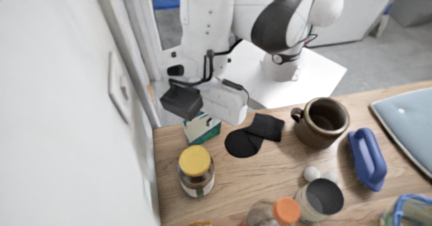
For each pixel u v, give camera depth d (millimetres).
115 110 351
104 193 254
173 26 1816
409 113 686
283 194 589
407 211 527
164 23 1778
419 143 637
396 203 479
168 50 464
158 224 530
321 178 505
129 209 334
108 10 374
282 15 369
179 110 434
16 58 156
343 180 611
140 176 437
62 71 208
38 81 171
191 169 452
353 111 727
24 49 165
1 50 148
